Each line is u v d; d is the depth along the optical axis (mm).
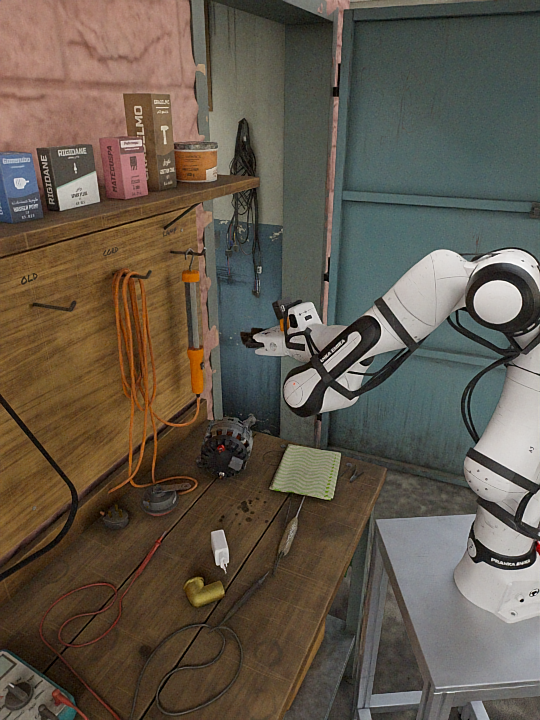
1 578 898
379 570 1295
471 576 1056
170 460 1438
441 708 939
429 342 2448
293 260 2495
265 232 2566
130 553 1138
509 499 981
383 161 2197
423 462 2732
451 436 2607
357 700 1538
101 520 1228
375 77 2079
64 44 944
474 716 1546
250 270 2690
